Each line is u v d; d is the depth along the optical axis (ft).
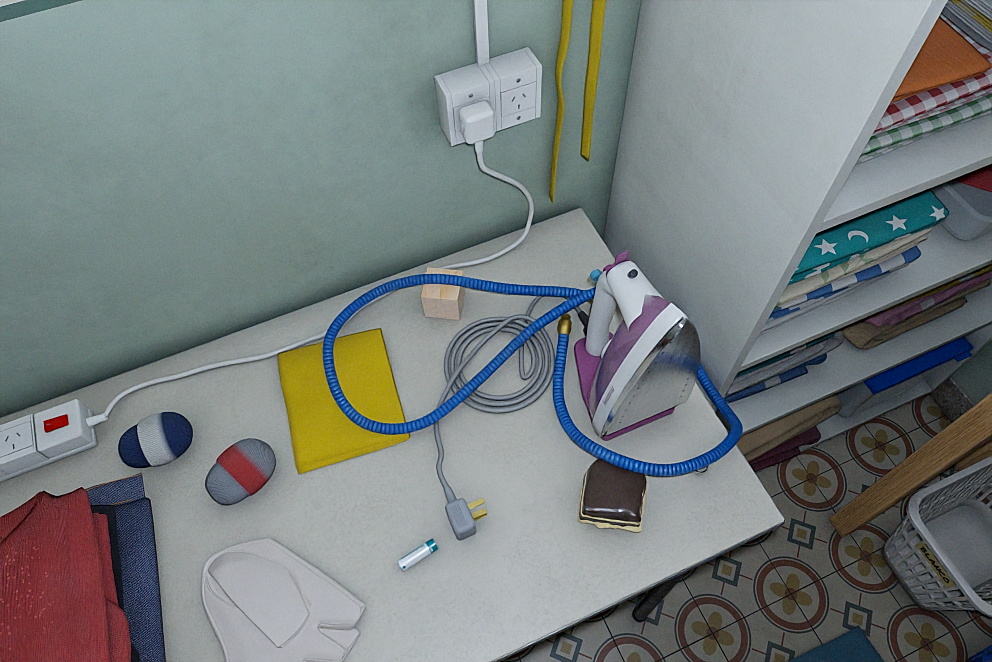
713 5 2.372
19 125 2.179
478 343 3.247
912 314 4.429
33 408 3.164
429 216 3.292
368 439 3.027
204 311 3.185
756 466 5.290
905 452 5.682
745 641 5.008
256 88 2.407
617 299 2.545
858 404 5.324
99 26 2.045
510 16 2.593
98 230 2.606
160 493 2.948
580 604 2.681
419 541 2.818
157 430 2.913
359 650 2.620
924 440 5.729
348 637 2.630
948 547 5.289
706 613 5.109
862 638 4.982
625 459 2.736
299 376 3.148
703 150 2.747
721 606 5.130
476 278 3.458
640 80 3.004
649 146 3.139
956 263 3.505
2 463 2.890
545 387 3.125
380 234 3.253
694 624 5.074
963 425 3.800
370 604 2.702
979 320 4.621
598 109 3.180
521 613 2.671
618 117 3.278
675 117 2.850
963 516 5.402
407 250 3.425
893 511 5.445
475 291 3.420
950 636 4.988
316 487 2.943
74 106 2.202
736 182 2.618
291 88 2.461
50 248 2.583
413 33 2.485
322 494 2.927
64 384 3.193
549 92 2.975
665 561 2.753
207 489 2.831
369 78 2.559
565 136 3.234
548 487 2.916
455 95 2.620
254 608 2.625
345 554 2.800
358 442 3.022
